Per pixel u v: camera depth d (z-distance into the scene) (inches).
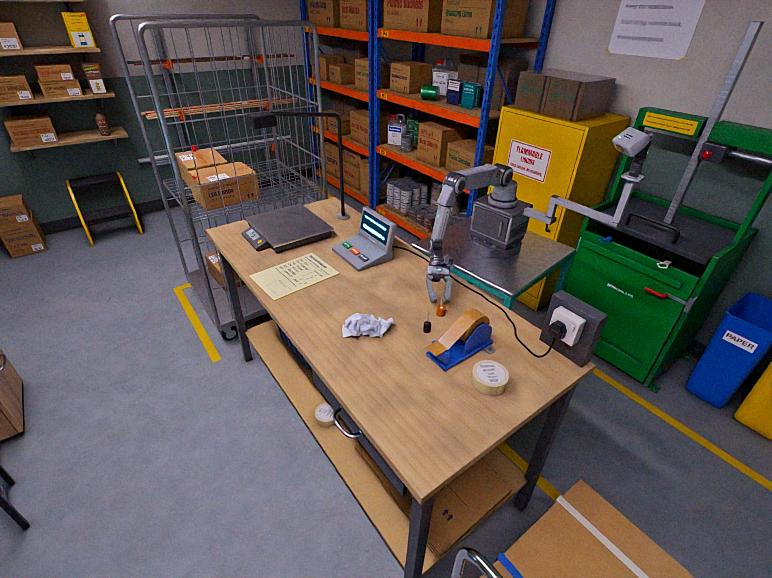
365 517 68.54
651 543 51.17
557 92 92.16
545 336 53.92
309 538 65.71
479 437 42.57
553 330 49.53
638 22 88.69
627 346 92.59
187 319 108.95
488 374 47.69
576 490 56.52
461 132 128.30
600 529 52.40
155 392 88.93
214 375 93.23
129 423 82.43
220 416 84.25
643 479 75.07
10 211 125.97
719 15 78.06
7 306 111.77
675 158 91.32
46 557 62.72
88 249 137.13
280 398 88.33
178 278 124.42
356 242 72.93
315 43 80.50
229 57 149.08
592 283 94.54
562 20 101.10
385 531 58.72
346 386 47.75
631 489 73.48
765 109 77.14
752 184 82.15
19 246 131.43
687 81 85.20
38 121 121.51
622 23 91.12
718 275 80.98
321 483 73.15
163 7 134.80
